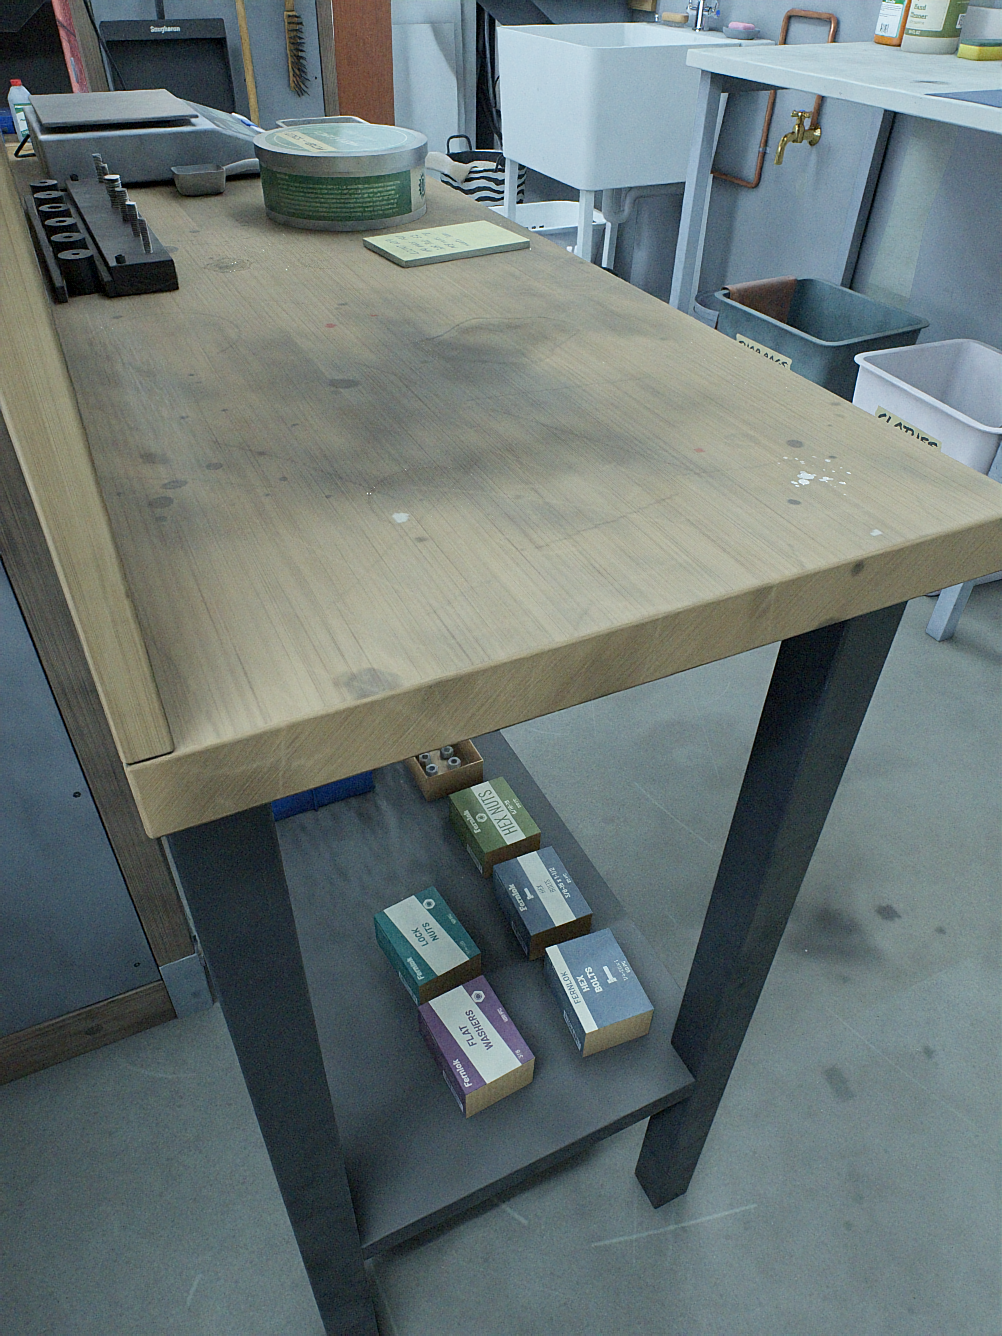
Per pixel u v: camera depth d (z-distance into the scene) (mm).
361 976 925
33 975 1052
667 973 933
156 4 2382
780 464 495
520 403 551
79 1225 1018
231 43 2584
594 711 1687
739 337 2274
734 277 2968
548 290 716
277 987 477
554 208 3580
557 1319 957
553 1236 1017
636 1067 857
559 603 392
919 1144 1100
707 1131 949
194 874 401
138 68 2467
